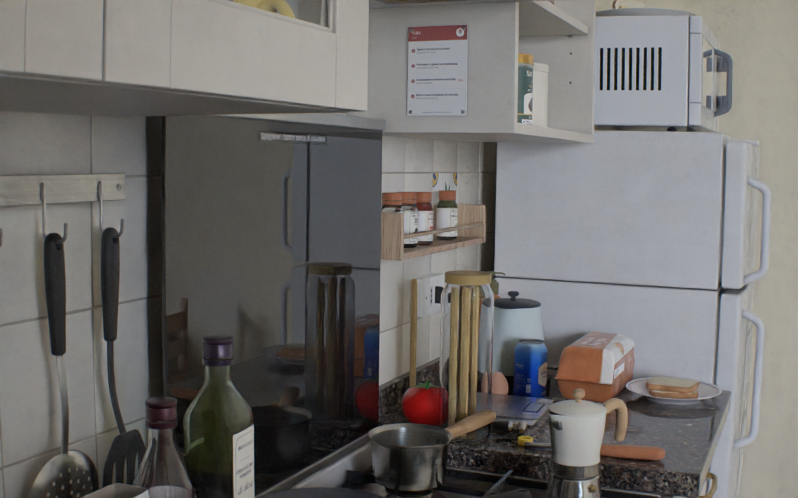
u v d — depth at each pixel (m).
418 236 1.766
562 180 2.169
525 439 1.613
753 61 2.859
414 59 1.594
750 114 2.875
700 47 2.061
